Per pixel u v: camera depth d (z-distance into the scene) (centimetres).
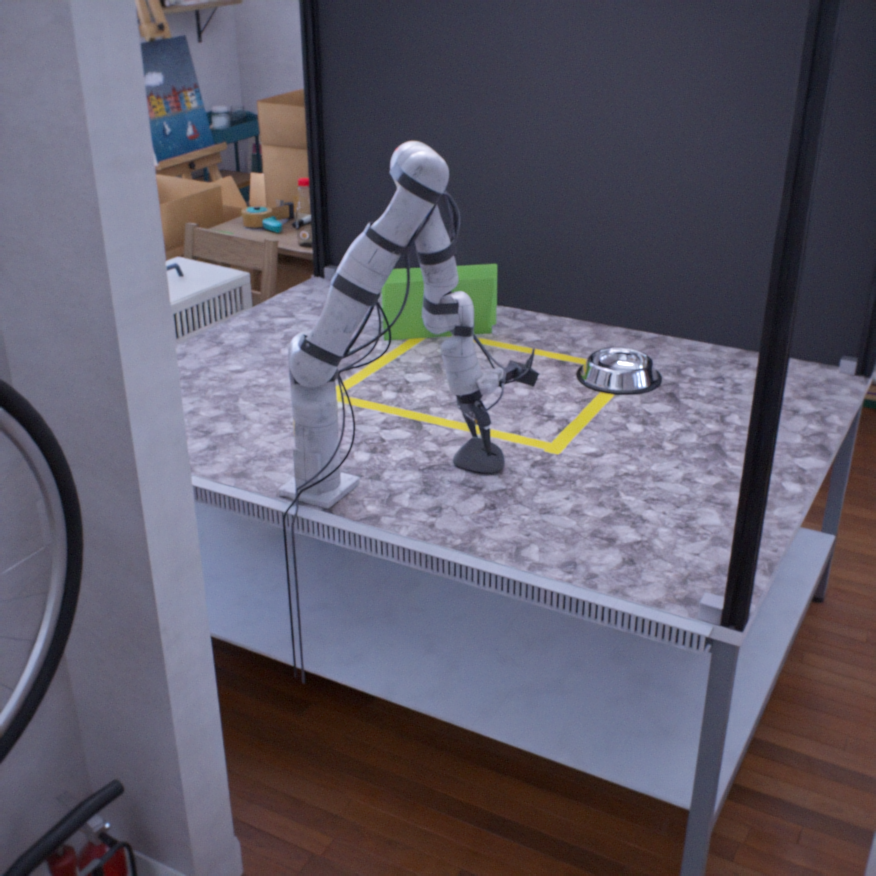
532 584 204.9
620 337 312.8
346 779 257.9
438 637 267.7
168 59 493.5
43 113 154.2
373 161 336.2
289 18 576.4
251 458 248.2
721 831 243.8
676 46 280.1
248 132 553.6
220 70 591.5
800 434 258.6
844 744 268.1
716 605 192.0
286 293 345.9
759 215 287.5
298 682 288.9
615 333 315.5
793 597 282.3
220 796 219.3
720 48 275.3
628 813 248.6
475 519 224.7
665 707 245.1
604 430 260.5
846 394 278.4
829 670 293.0
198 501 239.9
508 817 247.5
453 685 251.8
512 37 299.6
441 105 317.8
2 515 186.4
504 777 258.4
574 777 258.4
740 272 296.1
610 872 233.8
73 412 177.6
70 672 209.3
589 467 244.3
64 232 161.8
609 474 241.5
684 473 241.8
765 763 262.4
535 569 208.5
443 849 239.4
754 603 198.7
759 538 184.8
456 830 244.1
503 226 324.2
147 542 182.1
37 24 148.2
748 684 252.0
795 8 263.6
